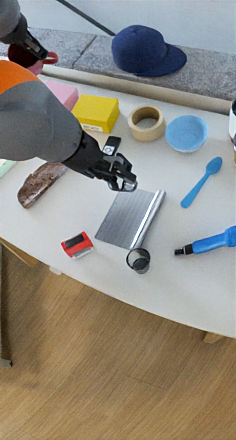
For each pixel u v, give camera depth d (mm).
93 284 641
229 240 582
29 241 764
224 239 592
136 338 1048
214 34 2040
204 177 746
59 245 737
